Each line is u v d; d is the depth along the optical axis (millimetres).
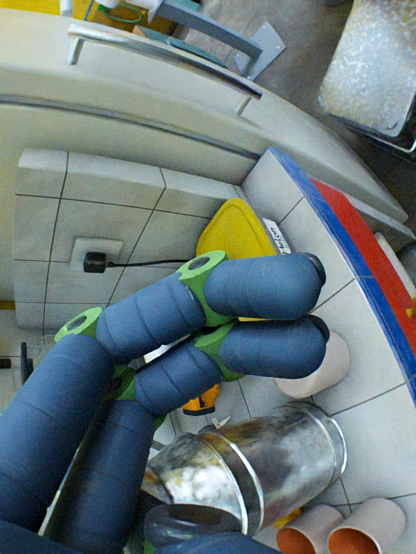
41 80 296
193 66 377
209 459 261
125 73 376
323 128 1041
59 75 301
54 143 386
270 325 64
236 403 530
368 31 706
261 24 1668
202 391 74
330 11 1149
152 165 486
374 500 252
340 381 351
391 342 295
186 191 454
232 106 505
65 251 483
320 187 494
